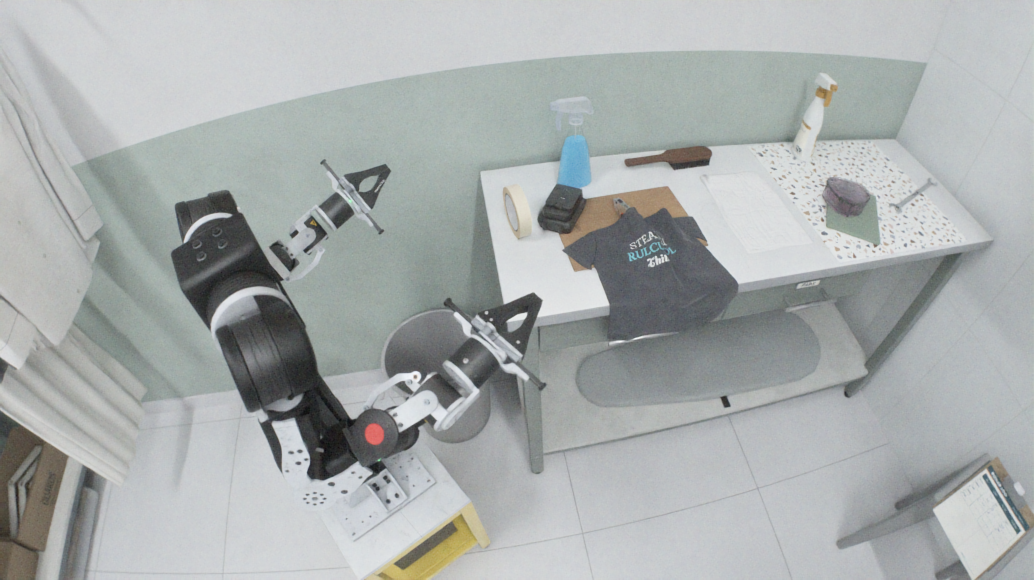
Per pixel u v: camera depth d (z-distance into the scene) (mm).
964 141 1068
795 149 1209
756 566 1351
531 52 1006
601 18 967
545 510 1520
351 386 1830
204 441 1683
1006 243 993
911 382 1437
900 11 992
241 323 484
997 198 997
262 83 927
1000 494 932
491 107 1094
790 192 1119
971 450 1171
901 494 1437
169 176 1029
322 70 941
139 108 880
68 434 1055
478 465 1627
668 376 1566
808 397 1723
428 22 913
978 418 1144
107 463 1202
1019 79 834
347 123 1051
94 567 1319
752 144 1263
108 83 812
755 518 1452
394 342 1526
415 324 1572
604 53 1033
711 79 1118
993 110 943
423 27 919
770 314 1708
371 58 947
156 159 985
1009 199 958
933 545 1300
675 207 1083
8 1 590
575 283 952
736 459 1591
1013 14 786
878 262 977
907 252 983
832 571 1307
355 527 1036
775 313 1710
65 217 852
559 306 917
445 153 1166
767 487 1516
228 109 949
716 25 1006
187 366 1580
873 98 1209
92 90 809
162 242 1167
